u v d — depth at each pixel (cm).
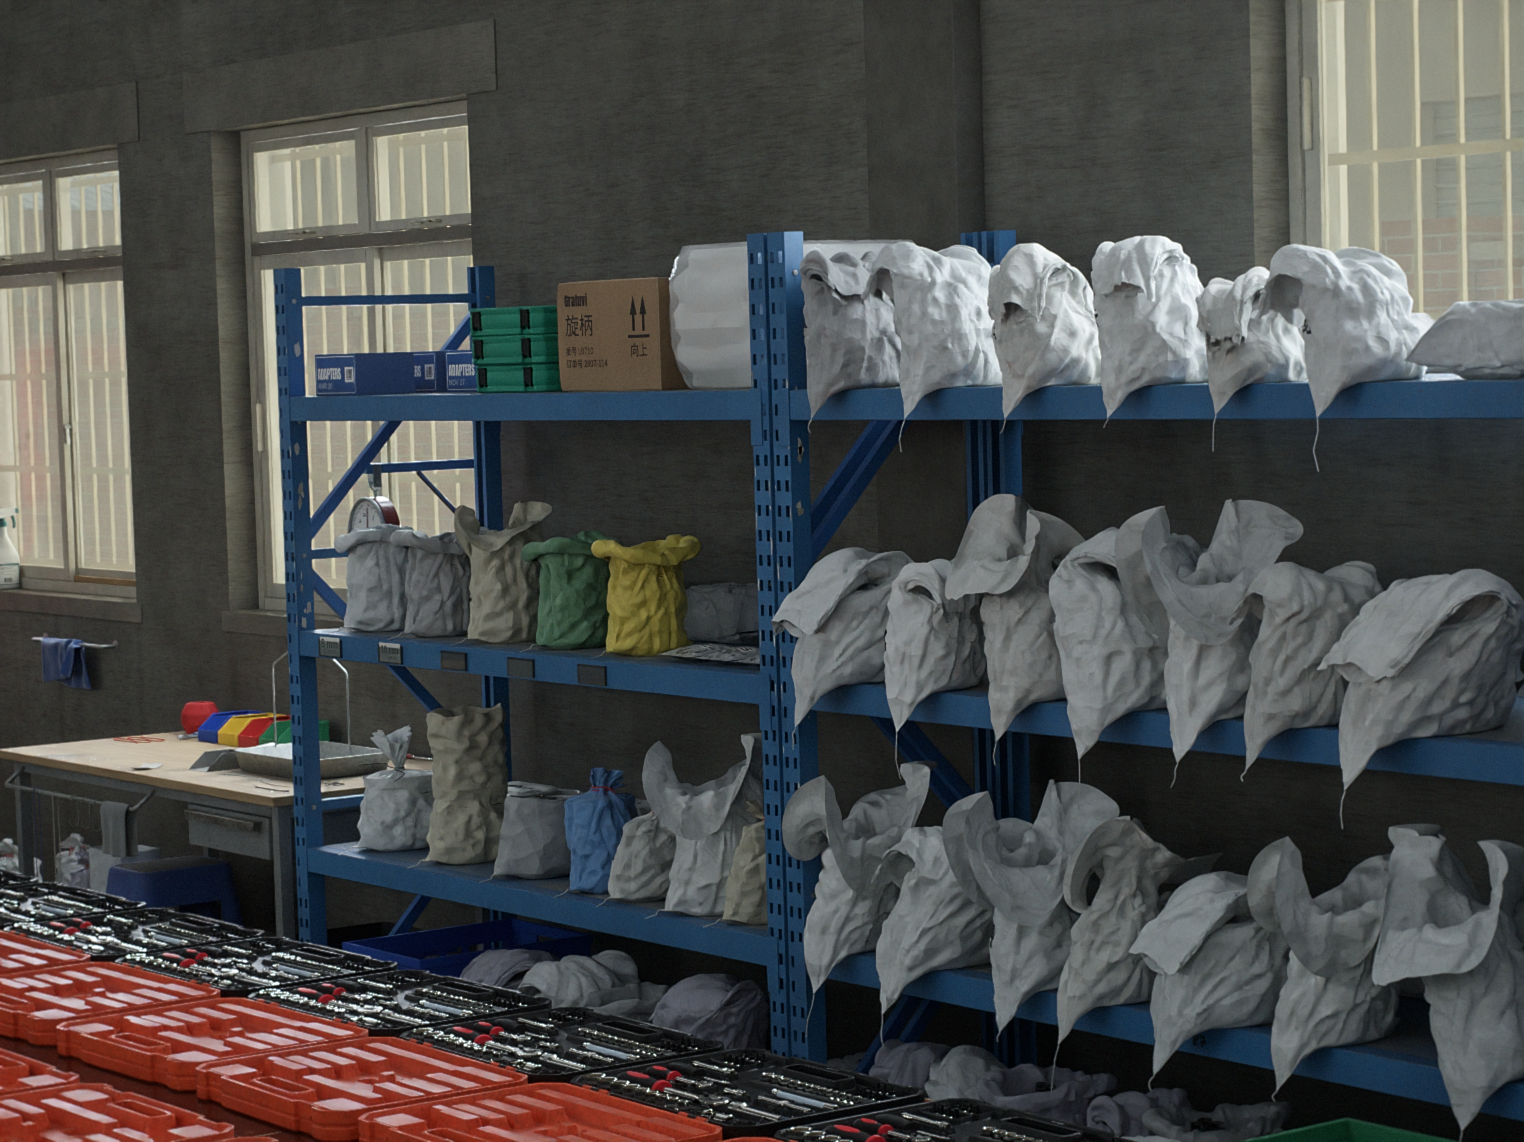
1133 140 707.5
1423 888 564.7
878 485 767.8
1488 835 643.5
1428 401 555.3
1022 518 650.8
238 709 1027.9
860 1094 488.6
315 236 994.2
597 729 876.9
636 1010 746.3
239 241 1026.0
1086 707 613.4
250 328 1027.3
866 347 670.8
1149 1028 617.0
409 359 839.1
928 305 650.5
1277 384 581.9
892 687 657.4
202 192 1025.5
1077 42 719.0
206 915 1010.2
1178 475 703.2
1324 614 575.8
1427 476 649.9
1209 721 594.9
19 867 997.9
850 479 703.8
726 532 827.7
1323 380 568.0
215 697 1038.9
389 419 812.2
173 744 996.2
